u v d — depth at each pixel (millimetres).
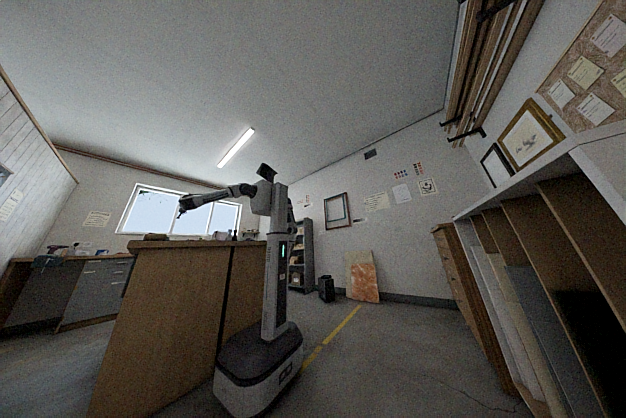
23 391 769
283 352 752
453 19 1160
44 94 1404
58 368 955
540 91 721
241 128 2058
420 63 1453
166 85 1458
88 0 916
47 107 1525
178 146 2282
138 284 718
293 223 1299
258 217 4455
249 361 660
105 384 576
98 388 561
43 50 1107
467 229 791
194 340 830
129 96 1519
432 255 1652
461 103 1305
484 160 1388
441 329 1136
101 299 1725
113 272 1847
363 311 1573
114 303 1794
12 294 1446
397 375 772
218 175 3213
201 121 1895
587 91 549
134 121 1802
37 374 900
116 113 1680
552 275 331
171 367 734
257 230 4172
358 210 2388
